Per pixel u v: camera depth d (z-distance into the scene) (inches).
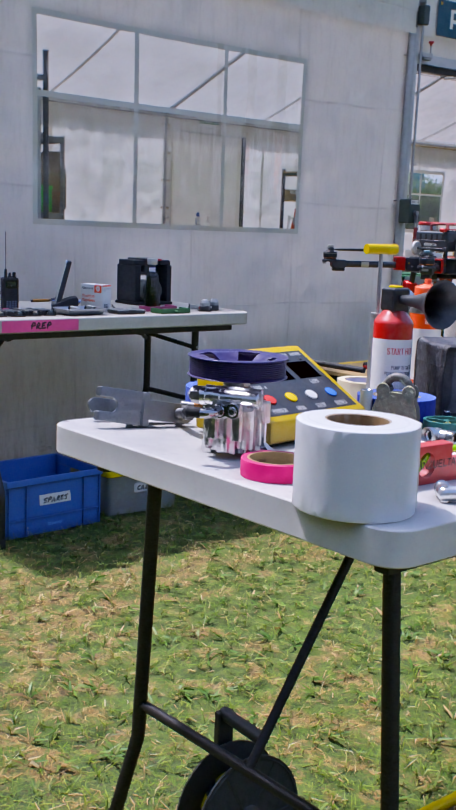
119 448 63.57
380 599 126.73
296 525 52.36
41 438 174.66
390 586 54.78
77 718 94.03
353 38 208.00
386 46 214.72
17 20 161.16
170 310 151.56
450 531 50.15
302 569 136.30
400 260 170.62
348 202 214.12
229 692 99.19
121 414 68.42
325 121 206.63
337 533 50.26
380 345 77.06
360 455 48.34
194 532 150.28
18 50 161.91
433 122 559.82
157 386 189.01
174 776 85.08
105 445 64.68
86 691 99.29
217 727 70.12
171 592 125.95
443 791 84.85
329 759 88.78
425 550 49.08
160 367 188.81
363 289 221.15
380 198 220.30
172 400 191.76
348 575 134.79
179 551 141.47
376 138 216.61
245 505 55.18
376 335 77.35
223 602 123.38
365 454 48.32
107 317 143.42
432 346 77.96
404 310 77.18
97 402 70.36
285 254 204.90
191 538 147.41
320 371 72.09
